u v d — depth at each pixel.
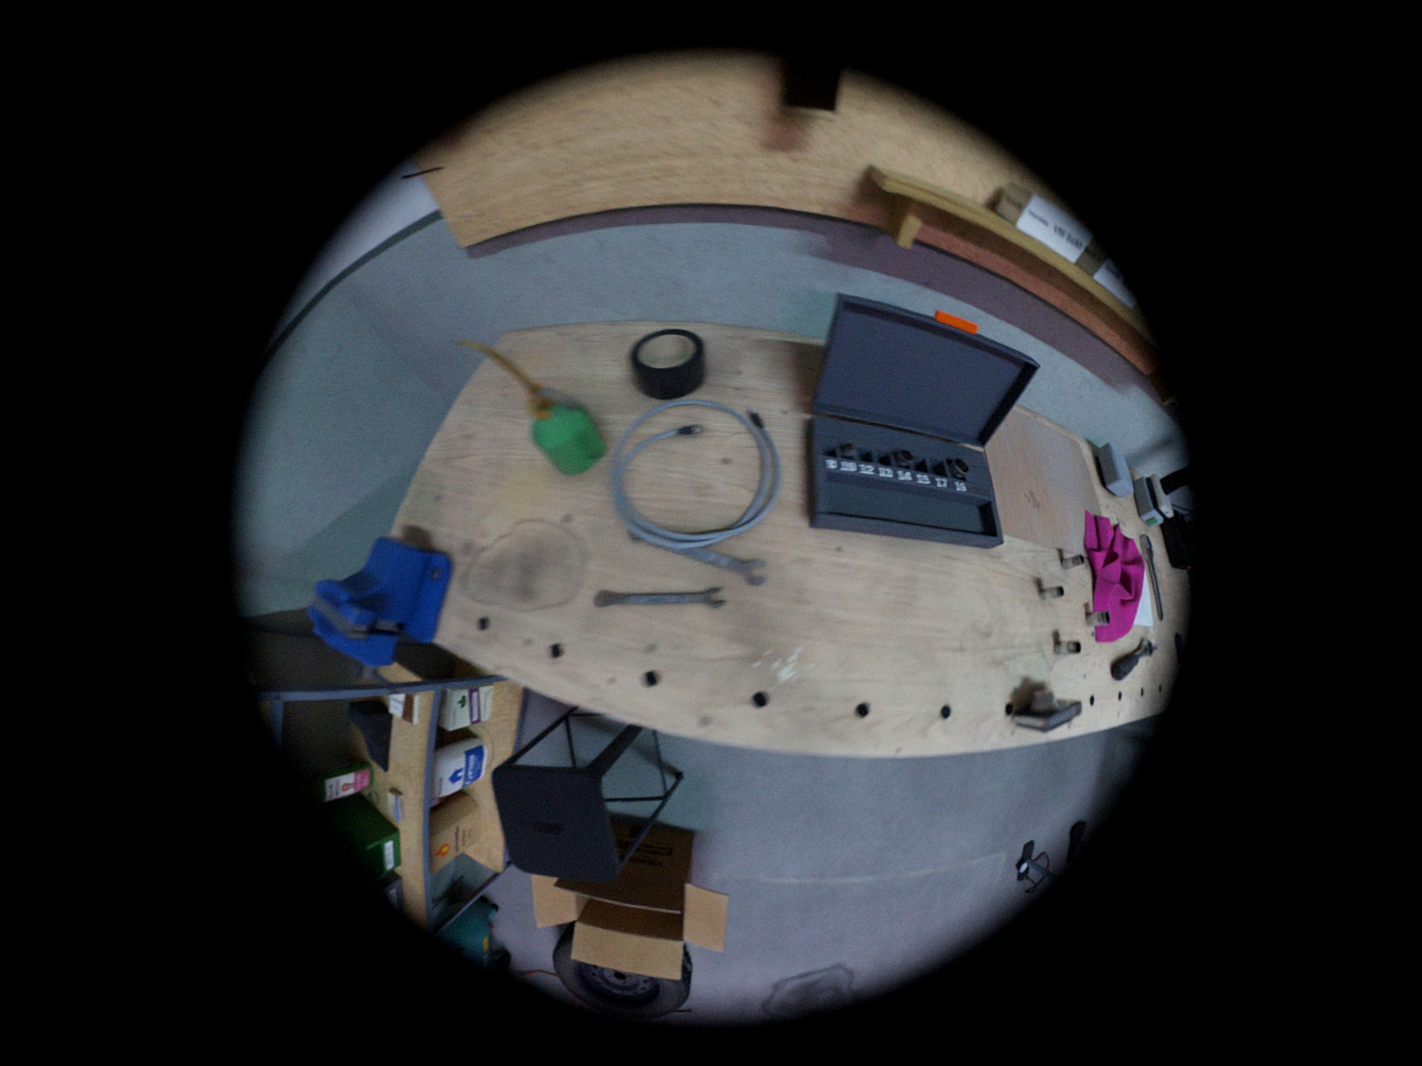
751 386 0.424
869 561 0.335
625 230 0.328
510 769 0.461
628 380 0.437
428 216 0.246
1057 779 0.788
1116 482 0.325
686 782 0.977
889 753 0.262
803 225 0.290
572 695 0.295
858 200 0.221
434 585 0.323
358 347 0.439
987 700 0.269
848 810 0.904
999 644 0.291
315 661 0.418
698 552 0.340
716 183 0.237
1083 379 0.303
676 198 0.260
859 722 0.277
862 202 0.222
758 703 0.290
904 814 0.870
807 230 0.296
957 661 0.290
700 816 0.927
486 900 0.706
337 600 0.205
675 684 0.299
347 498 0.522
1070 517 0.340
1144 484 0.324
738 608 0.323
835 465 0.343
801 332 0.468
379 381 0.539
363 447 0.545
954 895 0.666
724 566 0.334
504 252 0.347
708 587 0.331
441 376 0.671
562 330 0.500
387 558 0.276
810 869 0.819
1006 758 0.889
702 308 0.458
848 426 0.362
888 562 0.333
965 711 0.269
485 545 0.355
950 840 0.789
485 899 0.704
